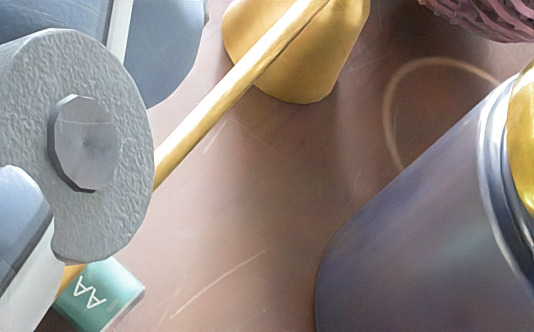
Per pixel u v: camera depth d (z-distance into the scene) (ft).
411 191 0.704
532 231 0.617
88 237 0.246
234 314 0.749
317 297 0.769
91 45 0.256
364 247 0.732
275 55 0.713
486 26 0.930
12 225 0.224
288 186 0.834
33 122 0.237
